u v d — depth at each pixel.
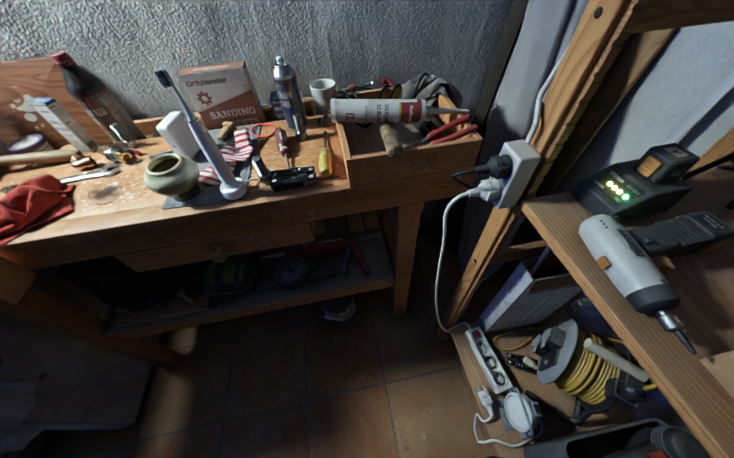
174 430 1.022
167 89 0.799
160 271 0.844
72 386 0.873
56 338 0.867
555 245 0.421
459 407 1.031
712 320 0.335
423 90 0.703
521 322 0.937
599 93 0.778
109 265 0.918
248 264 0.902
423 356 1.151
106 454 0.985
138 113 0.832
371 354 1.165
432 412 1.024
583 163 0.912
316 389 1.089
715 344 0.317
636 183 0.415
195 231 0.587
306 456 0.958
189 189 0.544
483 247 0.646
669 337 0.324
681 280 0.370
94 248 0.568
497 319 0.864
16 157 0.647
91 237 0.544
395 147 0.489
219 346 1.213
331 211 0.622
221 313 0.906
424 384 1.084
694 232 0.368
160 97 0.812
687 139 0.634
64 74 0.634
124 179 0.631
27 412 0.754
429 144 0.547
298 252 0.980
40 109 0.618
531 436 0.745
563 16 0.618
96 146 0.709
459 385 1.077
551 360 0.759
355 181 0.570
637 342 0.323
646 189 0.405
